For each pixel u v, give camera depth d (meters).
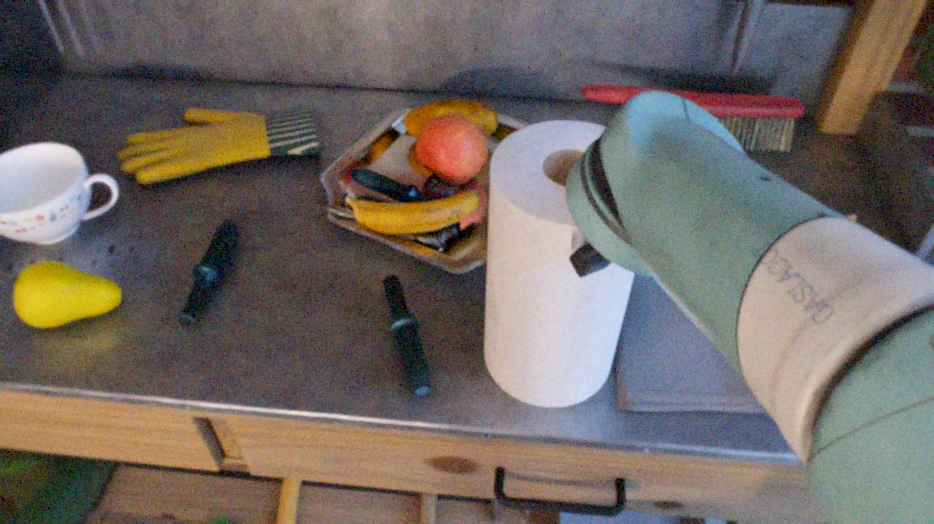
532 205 0.502
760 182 0.256
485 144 0.839
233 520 1.218
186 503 1.238
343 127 0.953
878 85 0.895
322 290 0.751
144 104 0.991
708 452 0.625
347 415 0.646
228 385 0.667
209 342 0.702
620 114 0.323
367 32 0.954
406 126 0.902
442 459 0.711
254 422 0.696
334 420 0.649
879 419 0.162
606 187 0.328
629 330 0.707
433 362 0.687
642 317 0.715
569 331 0.572
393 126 0.932
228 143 0.884
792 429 0.194
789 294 0.204
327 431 0.694
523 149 0.547
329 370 0.680
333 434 0.697
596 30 0.919
